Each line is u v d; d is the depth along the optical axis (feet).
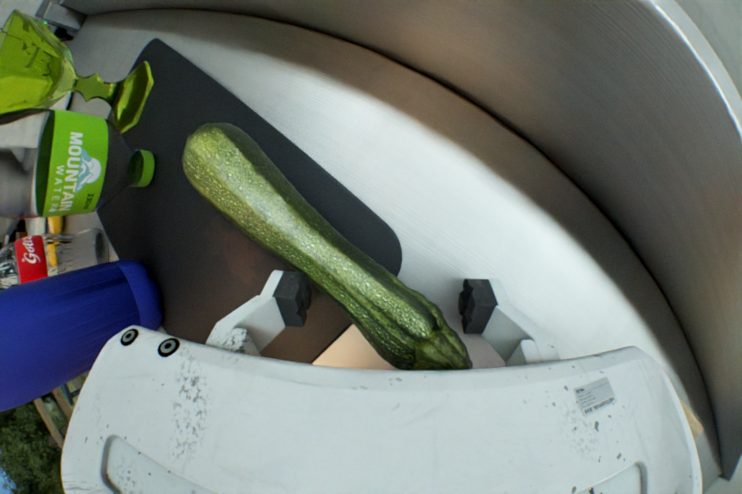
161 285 0.527
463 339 0.422
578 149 0.268
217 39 0.413
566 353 0.389
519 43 0.178
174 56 0.430
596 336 0.372
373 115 0.391
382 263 0.418
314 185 0.418
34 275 0.288
